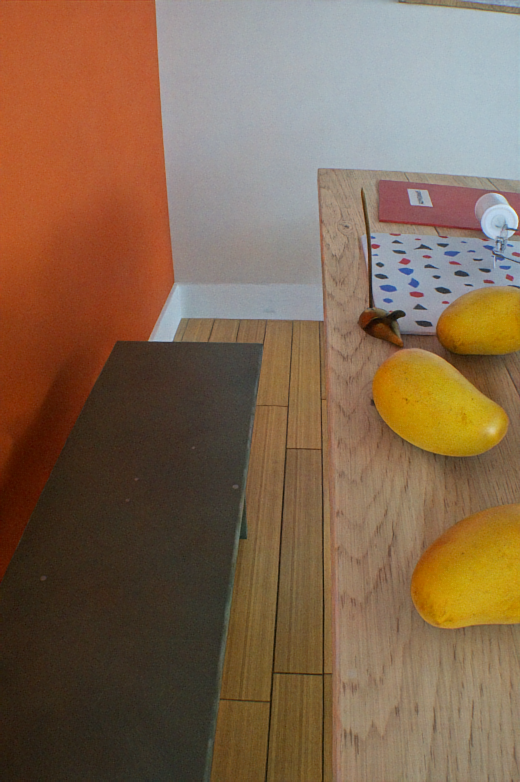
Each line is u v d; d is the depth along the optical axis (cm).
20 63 85.3
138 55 150.3
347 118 180.0
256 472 155.1
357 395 51.4
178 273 215.6
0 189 85.0
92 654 63.7
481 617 29.7
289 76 173.3
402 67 169.0
